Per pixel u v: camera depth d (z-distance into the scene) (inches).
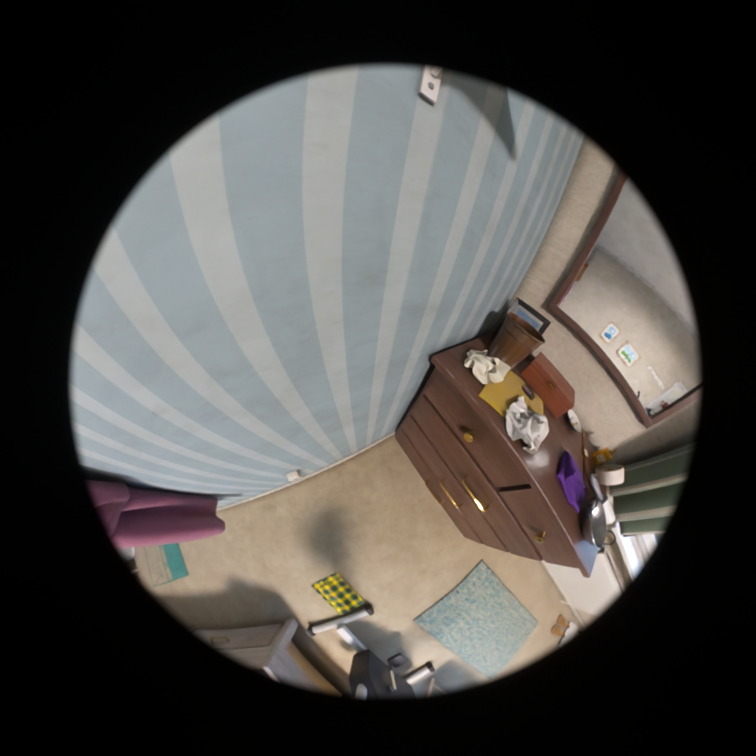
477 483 16.43
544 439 11.27
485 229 6.81
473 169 2.97
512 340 14.24
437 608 12.95
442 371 15.98
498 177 3.29
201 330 3.63
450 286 10.30
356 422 21.24
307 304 6.23
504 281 13.74
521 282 16.53
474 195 4.44
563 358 14.89
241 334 5.12
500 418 12.42
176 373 3.52
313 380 10.33
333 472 35.86
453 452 19.43
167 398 3.52
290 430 13.33
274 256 3.84
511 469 11.32
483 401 13.43
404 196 3.97
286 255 4.08
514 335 13.68
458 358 16.85
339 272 5.87
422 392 22.48
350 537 26.00
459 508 22.20
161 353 2.53
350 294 7.09
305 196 2.68
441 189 3.96
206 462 8.36
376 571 20.80
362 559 22.62
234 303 4.06
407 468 39.14
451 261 8.30
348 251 5.27
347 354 10.37
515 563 18.55
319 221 3.69
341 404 15.09
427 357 17.81
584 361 11.75
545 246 10.46
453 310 13.12
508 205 5.23
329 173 2.30
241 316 4.62
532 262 13.45
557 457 9.89
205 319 3.52
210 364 4.78
